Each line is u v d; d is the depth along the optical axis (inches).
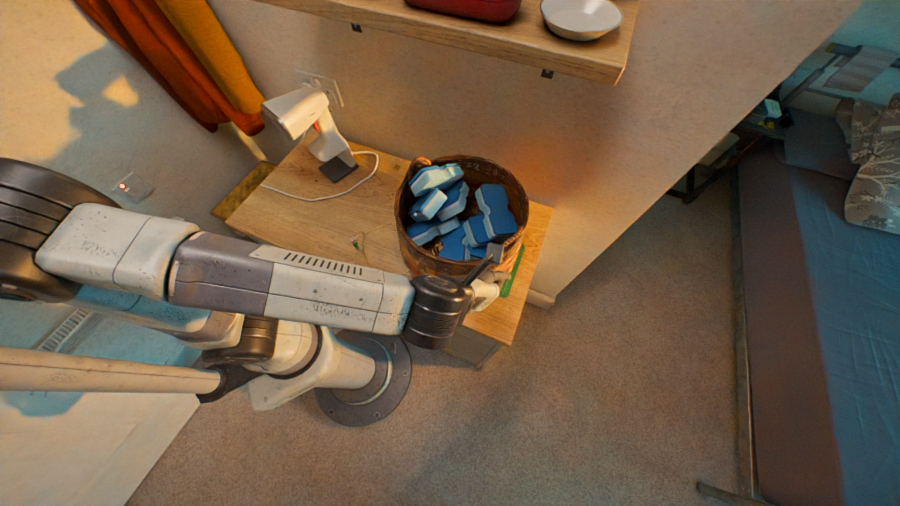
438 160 28.27
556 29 13.01
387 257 31.11
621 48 13.13
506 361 57.40
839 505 31.36
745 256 56.43
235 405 53.42
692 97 20.22
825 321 40.70
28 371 14.24
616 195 30.17
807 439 36.61
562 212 35.71
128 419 41.61
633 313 62.09
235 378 27.23
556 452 50.33
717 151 78.39
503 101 26.41
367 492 47.57
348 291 11.69
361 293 11.85
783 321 45.23
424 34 14.79
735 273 57.07
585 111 24.15
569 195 32.86
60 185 9.04
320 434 51.39
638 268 67.13
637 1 15.37
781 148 57.36
